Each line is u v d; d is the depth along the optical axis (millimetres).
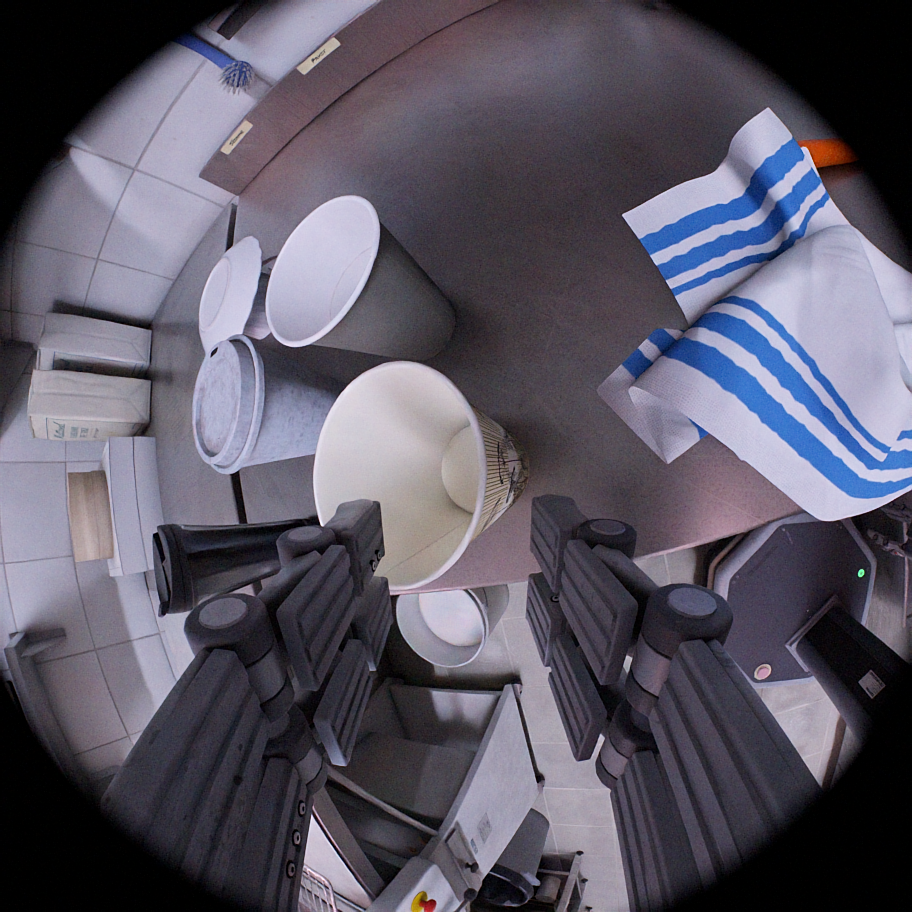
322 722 54
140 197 349
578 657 71
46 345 391
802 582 529
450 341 243
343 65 279
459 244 239
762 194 115
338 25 218
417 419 193
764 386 132
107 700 462
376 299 157
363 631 87
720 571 648
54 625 420
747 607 596
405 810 653
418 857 456
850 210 98
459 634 1051
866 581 430
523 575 218
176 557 177
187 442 475
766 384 131
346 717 62
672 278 169
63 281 390
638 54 152
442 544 177
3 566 343
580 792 976
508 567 223
